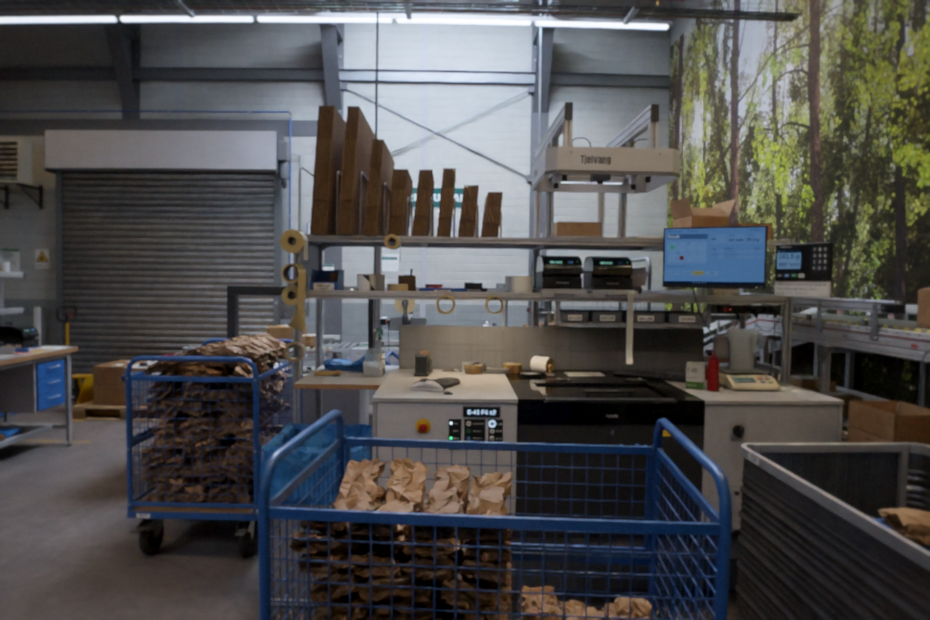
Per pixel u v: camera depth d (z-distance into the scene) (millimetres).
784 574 1832
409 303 7062
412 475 2080
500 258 8095
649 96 8040
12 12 7873
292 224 8038
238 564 3515
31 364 5368
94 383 7026
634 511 3029
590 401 3001
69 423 5859
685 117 7476
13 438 5314
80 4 4317
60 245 7891
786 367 3630
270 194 7921
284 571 3069
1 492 4562
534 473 3014
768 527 1928
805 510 1730
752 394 3179
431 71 7979
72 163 7647
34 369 5375
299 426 3506
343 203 3490
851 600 1513
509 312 8125
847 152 4330
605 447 2150
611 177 3466
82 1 4263
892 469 2176
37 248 8000
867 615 1448
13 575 3292
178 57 7929
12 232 7987
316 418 4183
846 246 4339
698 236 3396
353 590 1631
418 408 2993
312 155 8007
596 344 3980
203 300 7961
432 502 1952
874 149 4040
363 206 3886
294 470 3027
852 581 1509
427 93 7995
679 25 7683
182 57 7929
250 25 7928
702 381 3298
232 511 3551
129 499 3523
